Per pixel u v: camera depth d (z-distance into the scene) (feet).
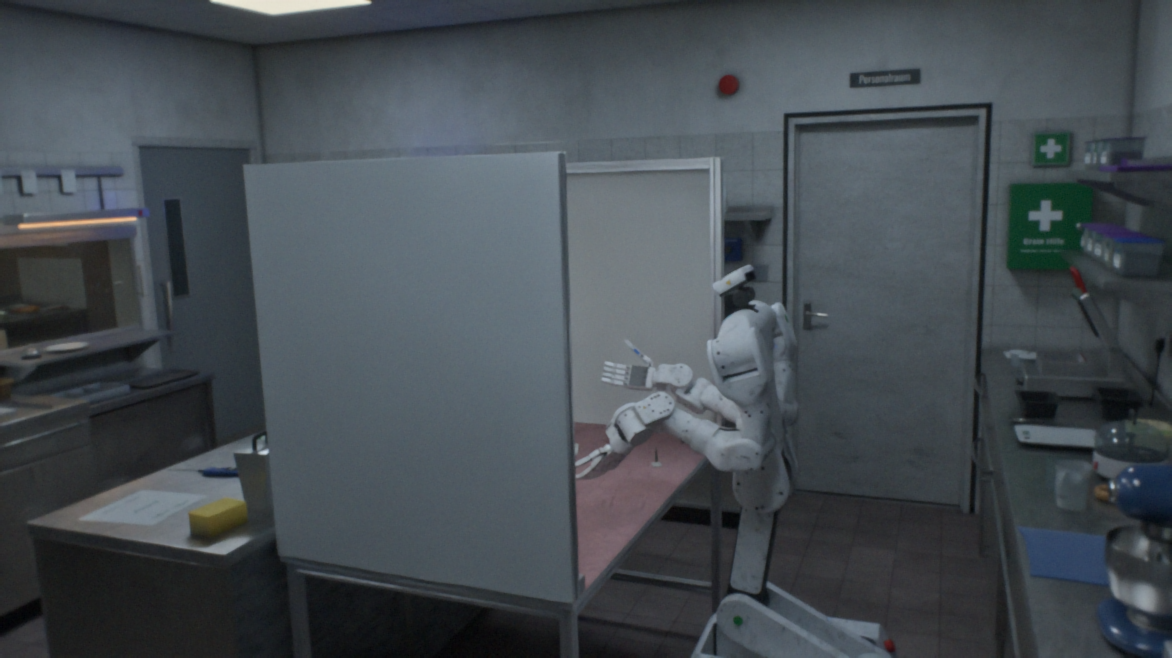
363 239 7.129
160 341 17.435
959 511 15.703
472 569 7.243
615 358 11.706
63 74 15.283
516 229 6.603
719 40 15.831
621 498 9.175
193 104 17.930
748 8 15.565
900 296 15.713
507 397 6.861
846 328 16.138
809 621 9.038
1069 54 13.933
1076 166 14.144
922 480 16.083
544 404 6.749
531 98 17.296
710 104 16.070
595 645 11.590
